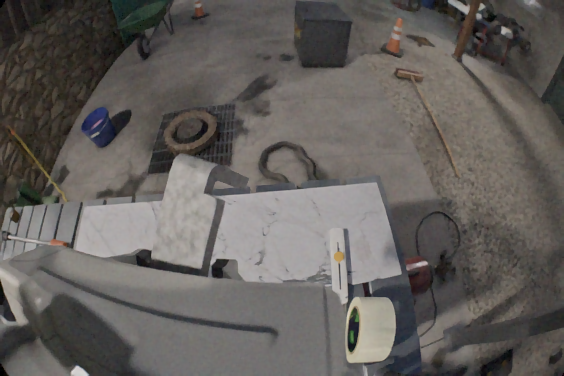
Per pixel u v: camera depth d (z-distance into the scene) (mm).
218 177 155
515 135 1828
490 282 1080
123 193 1438
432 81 2179
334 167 1541
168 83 2097
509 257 1149
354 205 520
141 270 113
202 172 146
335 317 87
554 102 2162
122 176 1513
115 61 2588
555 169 1597
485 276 1107
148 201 525
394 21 3208
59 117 1638
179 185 151
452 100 2019
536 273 1036
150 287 98
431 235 1284
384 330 287
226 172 162
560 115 2078
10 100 886
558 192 1420
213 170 148
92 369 57
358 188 542
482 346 864
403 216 1356
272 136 1679
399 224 1329
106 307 61
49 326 56
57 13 1145
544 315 367
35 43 1003
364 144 1647
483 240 1239
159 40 2781
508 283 1051
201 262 140
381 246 469
